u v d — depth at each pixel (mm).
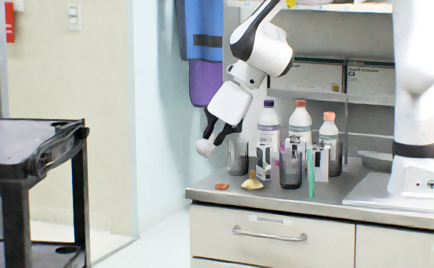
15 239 2683
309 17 3370
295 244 2925
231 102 2956
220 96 2972
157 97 5611
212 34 5360
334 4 3047
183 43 5433
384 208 2810
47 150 2849
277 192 2974
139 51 5394
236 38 2828
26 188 2690
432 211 2763
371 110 3339
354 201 2836
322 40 3366
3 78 4177
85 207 3202
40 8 5536
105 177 5557
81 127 3112
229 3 3183
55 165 2872
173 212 5884
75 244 3262
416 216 2750
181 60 5835
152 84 5549
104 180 5563
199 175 6163
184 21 5416
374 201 2832
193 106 6018
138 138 5456
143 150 5515
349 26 3320
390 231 2801
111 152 5513
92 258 5222
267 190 2995
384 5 3003
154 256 5245
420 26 2790
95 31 5420
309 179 2915
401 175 2872
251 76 2938
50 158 2835
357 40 3317
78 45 5478
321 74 3309
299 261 2929
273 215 2937
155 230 5660
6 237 2687
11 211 2670
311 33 3377
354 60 3256
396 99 2912
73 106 5560
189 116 5981
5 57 4178
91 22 5420
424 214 2756
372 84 3245
